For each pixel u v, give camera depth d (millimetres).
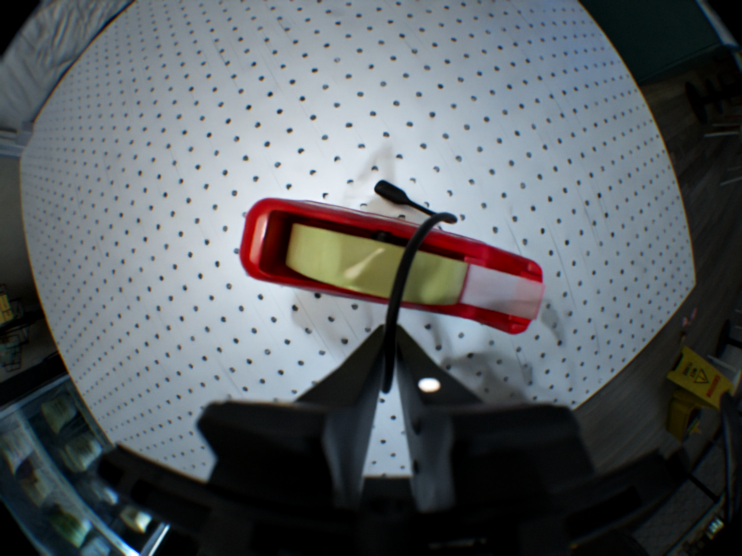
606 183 255
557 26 224
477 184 256
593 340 281
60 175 235
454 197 257
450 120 247
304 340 273
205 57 227
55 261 255
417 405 75
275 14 222
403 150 250
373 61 236
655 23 397
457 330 274
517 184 256
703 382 936
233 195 256
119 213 250
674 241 266
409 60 236
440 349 277
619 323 279
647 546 1221
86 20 150
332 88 240
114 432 294
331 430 51
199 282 264
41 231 245
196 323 270
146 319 268
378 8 226
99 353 274
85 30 166
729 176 1044
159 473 51
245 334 272
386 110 245
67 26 120
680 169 1056
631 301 276
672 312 282
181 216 254
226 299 267
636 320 280
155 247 257
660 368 1245
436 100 243
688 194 1080
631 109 240
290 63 234
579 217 261
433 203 258
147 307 266
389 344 115
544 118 245
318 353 275
